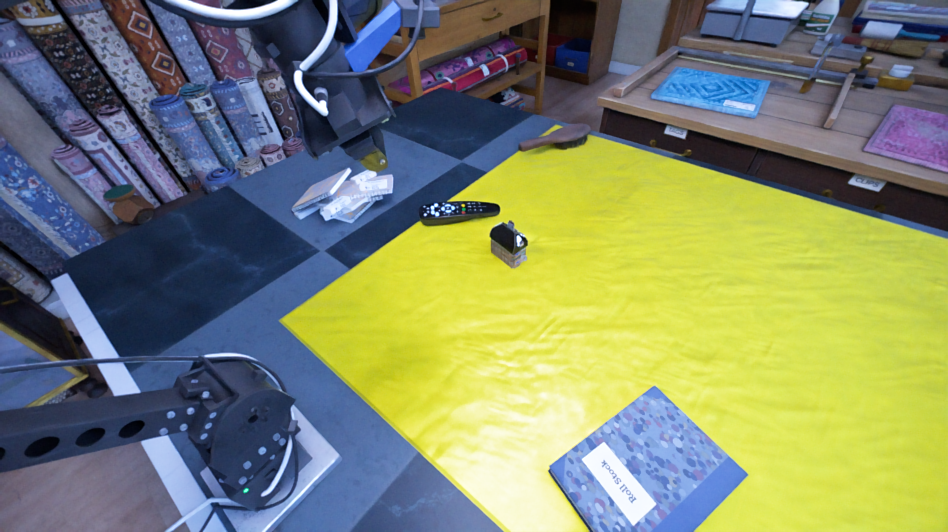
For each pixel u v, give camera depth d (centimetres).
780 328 66.4
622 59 347.4
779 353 63.0
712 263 78.0
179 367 65.3
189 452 55.2
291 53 31.4
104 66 137.0
